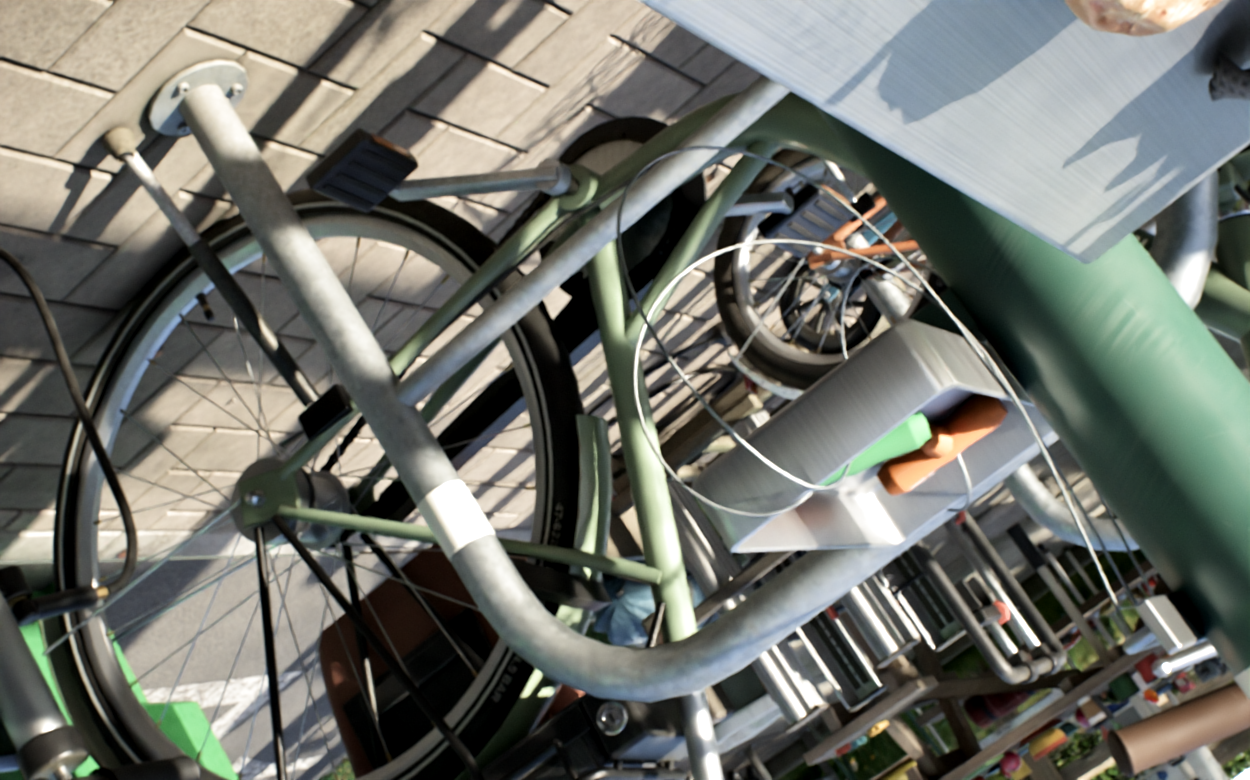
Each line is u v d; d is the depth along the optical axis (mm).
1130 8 490
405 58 2093
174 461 2663
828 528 1155
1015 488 2921
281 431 2795
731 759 9098
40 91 1787
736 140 1833
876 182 1103
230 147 1886
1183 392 1002
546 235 2015
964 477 1235
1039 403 1055
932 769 6849
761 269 3336
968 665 9752
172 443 2608
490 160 2414
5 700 1479
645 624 3633
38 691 1485
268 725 4085
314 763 4599
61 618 2163
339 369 1818
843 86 508
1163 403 1002
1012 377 1098
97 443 1736
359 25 1990
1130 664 6497
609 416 3572
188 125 1915
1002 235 1042
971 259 1055
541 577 1814
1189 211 1485
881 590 3474
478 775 1765
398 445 1780
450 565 2051
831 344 3330
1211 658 8576
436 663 2026
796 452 980
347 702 2083
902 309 3015
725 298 2904
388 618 2077
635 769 1762
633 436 1832
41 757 1457
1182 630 977
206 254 1920
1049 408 1047
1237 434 995
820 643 3879
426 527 1889
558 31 2231
